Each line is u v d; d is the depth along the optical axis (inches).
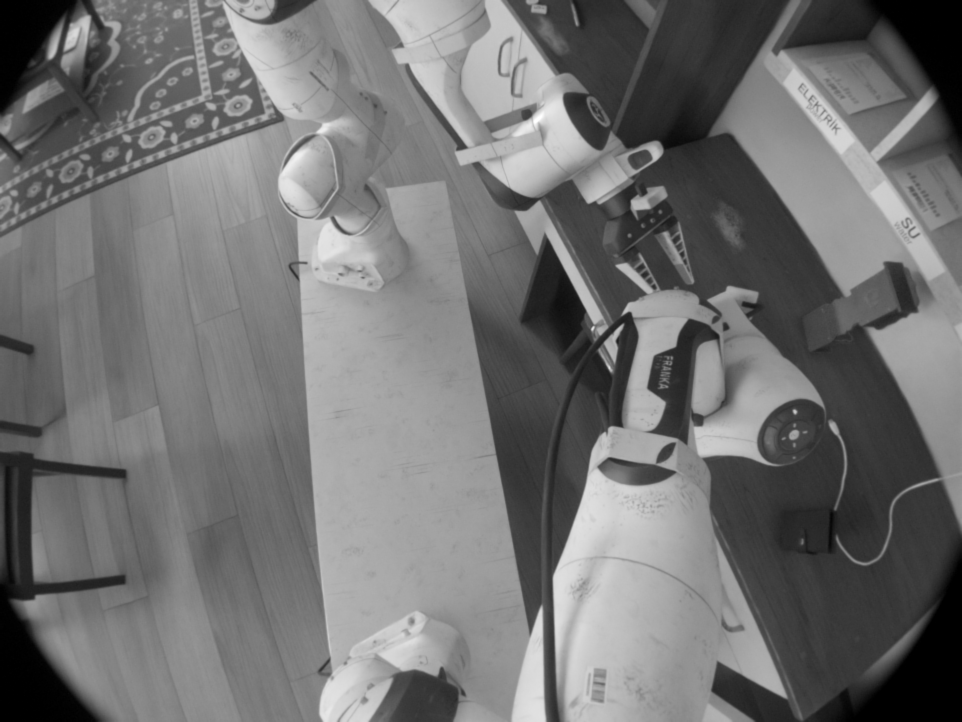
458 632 32.19
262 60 21.50
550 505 10.73
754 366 17.31
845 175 32.75
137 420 61.42
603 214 38.36
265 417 62.10
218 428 61.44
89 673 50.08
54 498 57.41
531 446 61.63
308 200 27.15
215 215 72.31
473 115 22.80
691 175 39.98
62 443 59.94
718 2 28.76
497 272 69.89
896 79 24.73
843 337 32.54
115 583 52.70
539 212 60.76
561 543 57.78
